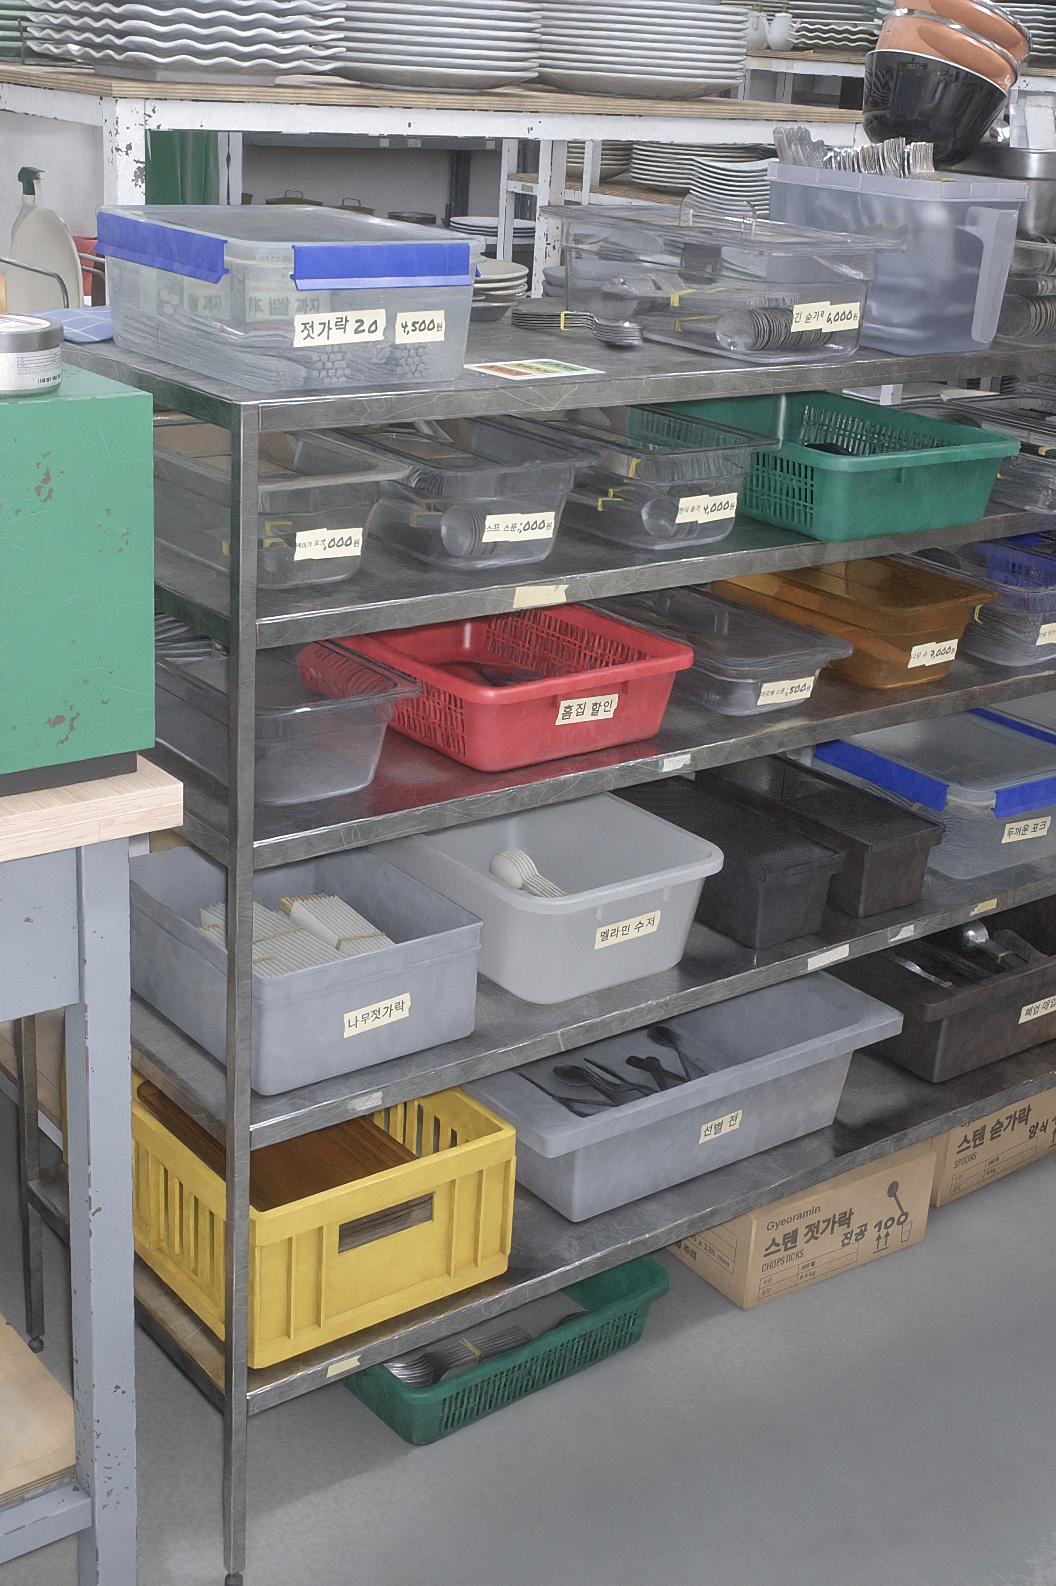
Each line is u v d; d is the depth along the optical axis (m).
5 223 3.974
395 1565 1.946
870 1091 2.436
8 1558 1.701
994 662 2.260
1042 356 2.060
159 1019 1.905
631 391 1.734
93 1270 1.652
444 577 1.726
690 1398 2.212
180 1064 1.826
